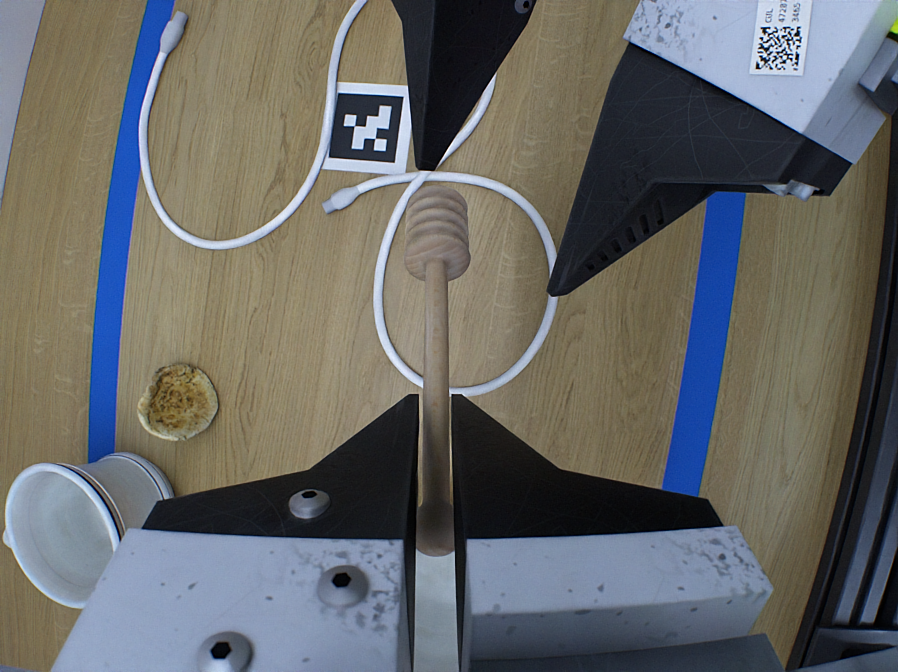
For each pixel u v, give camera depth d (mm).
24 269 420
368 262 399
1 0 362
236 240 398
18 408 427
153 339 413
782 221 378
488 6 139
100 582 55
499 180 390
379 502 75
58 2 407
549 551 64
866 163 371
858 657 63
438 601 382
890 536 343
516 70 385
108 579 56
